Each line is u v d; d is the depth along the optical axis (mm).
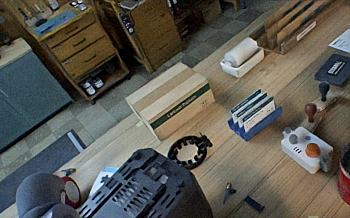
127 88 2628
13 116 2347
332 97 705
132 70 2825
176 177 475
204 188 642
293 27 913
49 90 2457
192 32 3044
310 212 545
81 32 2243
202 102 808
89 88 2506
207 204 523
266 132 706
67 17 2181
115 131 857
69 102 2672
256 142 692
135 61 2932
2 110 2275
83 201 706
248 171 642
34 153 2329
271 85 819
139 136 815
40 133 2500
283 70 850
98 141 846
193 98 779
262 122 695
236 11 3102
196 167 687
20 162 2297
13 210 745
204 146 708
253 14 2969
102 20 2901
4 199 2047
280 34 883
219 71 930
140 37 2457
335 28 927
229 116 777
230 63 862
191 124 794
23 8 2416
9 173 2238
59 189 116
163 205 445
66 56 2243
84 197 714
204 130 765
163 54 2682
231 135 728
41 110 2480
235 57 851
